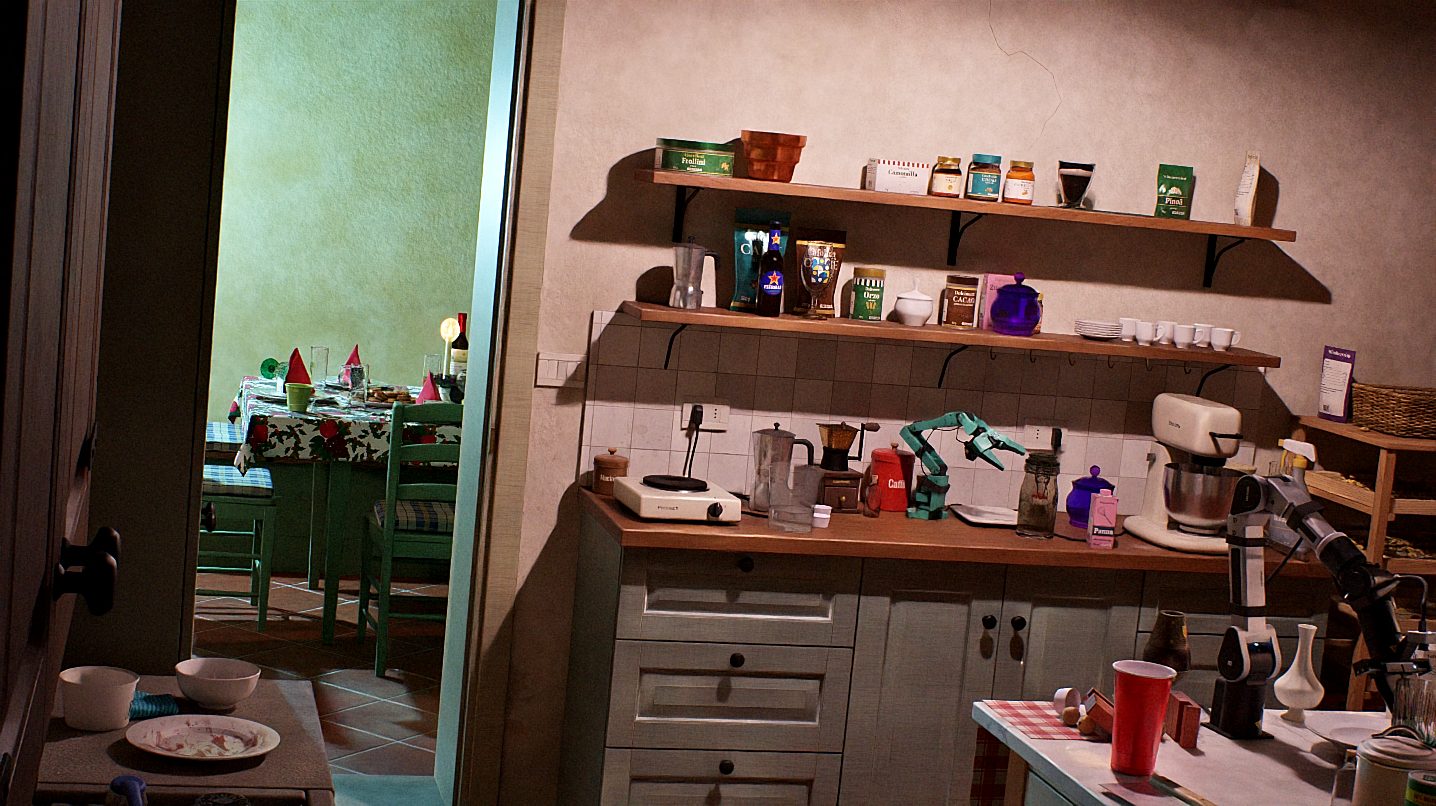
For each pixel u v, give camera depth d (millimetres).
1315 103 5561
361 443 6932
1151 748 3258
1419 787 2609
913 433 5217
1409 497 5396
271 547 7124
